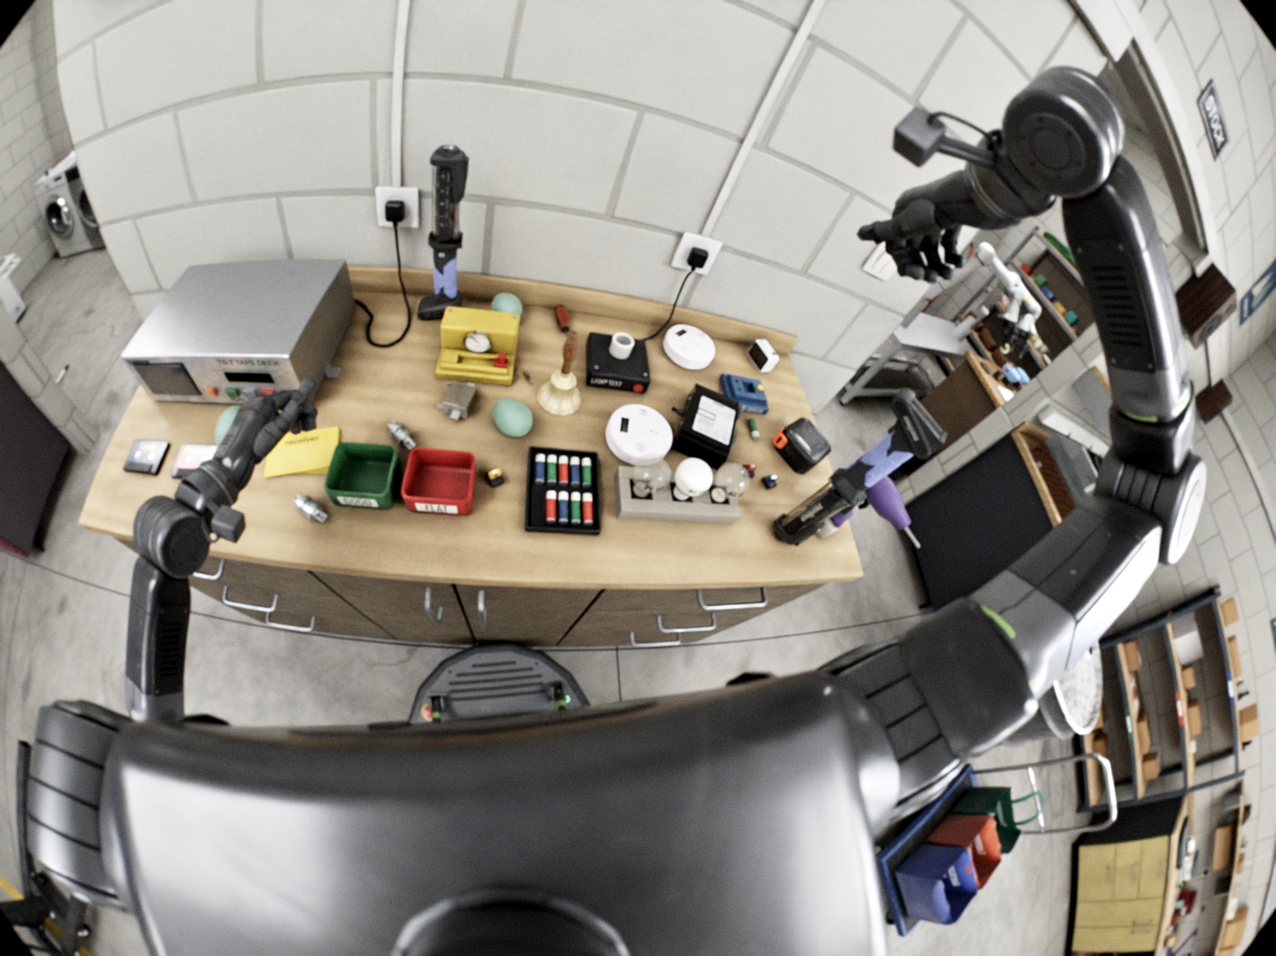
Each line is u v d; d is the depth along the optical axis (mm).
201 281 492
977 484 1678
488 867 83
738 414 798
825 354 1092
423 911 70
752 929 87
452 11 354
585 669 1368
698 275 859
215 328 464
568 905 82
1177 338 126
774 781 117
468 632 1010
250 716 906
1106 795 1482
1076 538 201
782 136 584
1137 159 1313
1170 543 159
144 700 199
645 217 729
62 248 1096
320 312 564
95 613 743
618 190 677
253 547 465
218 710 862
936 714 176
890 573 1998
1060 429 1425
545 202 681
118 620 793
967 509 1725
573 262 805
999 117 463
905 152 164
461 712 978
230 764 72
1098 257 139
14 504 493
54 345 975
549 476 657
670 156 622
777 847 105
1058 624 169
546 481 666
